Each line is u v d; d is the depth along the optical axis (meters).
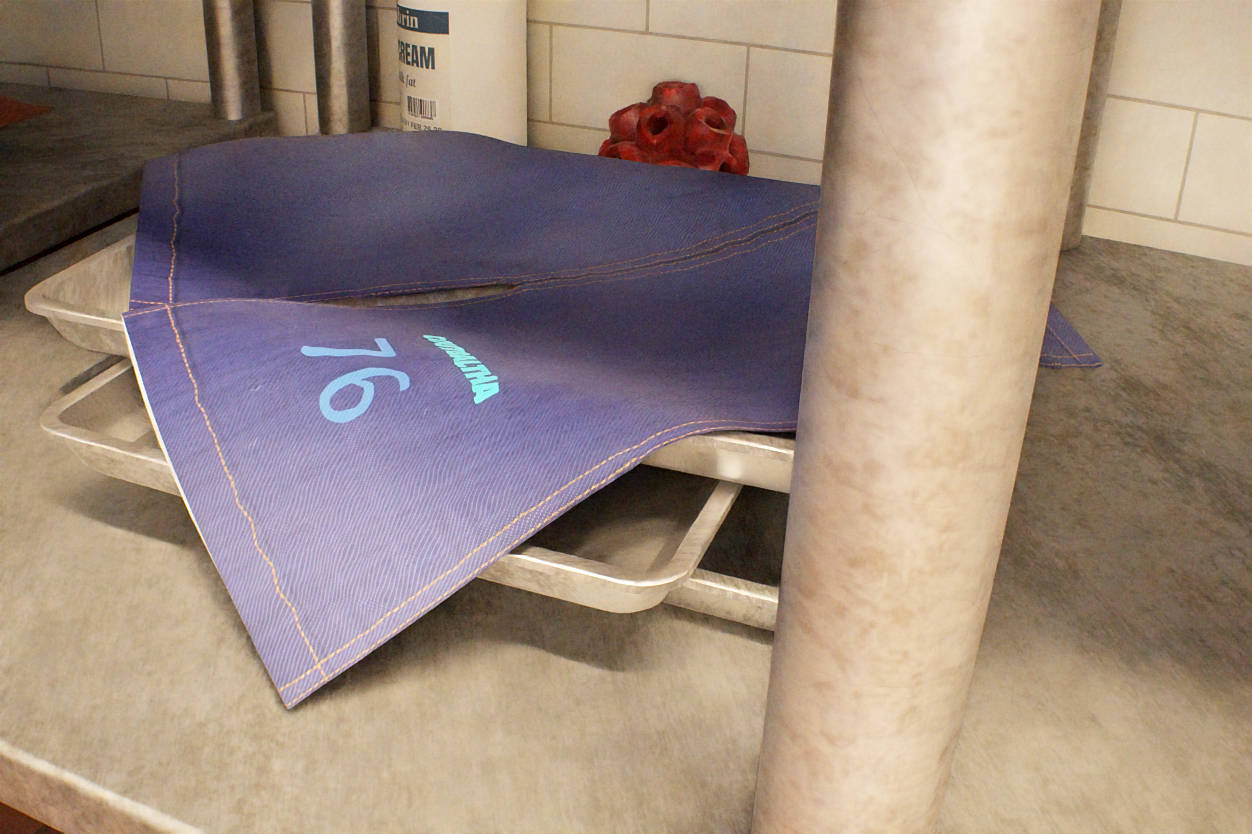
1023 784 0.353
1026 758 0.363
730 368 0.455
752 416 0.396
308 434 0.394
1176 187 0.778
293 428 0.396
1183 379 0.596
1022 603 0.432
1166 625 0.421
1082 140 0.716
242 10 0.923
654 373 0.448
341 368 0.409
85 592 0.419
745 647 0.407
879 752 0.228
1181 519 0.482
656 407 0.389
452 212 0.590
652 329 0.490
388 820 0.335
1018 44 0.165
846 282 0.191
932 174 0.175
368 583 0.370
